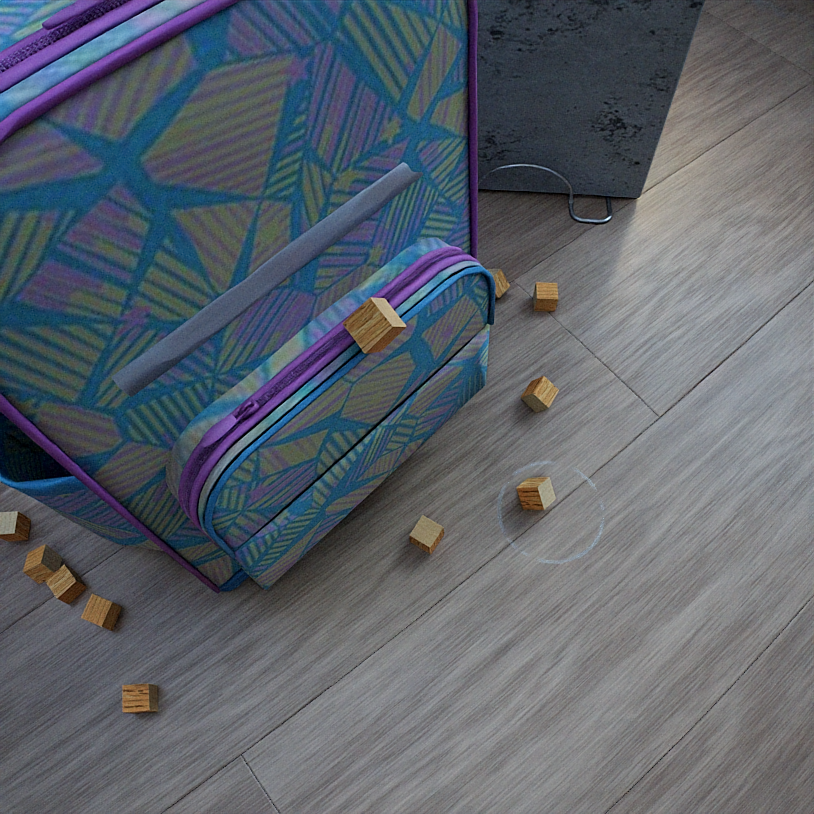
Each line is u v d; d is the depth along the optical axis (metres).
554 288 0.620
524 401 0.578
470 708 0.470
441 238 0.407
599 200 0.698
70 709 0.472
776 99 0.781
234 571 0.481
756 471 0.549
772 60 0.821
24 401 0.256
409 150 0.333
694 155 0.731
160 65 0.211
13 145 0.191
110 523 0.432
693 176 0.715
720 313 0.626
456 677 0.480
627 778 0.443
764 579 0.505
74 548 0.533
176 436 0.334
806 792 0.430
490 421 0.578
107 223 0.231
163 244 0.256
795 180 0.712
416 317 0.366
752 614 0.493
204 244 0.272
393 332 0.334
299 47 0.244
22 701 0.474
